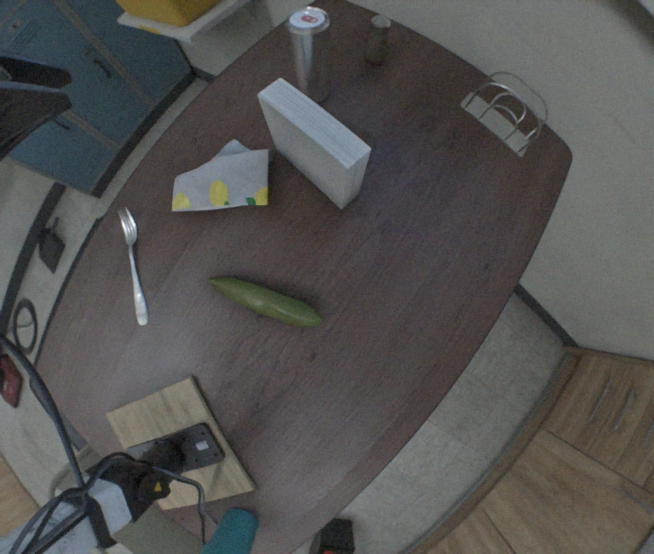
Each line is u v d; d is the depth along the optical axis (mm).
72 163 833
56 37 400
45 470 1054
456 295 359
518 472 861
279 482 348
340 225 362
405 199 364
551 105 341
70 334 357
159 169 367
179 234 363
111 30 565
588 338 872
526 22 239
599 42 177
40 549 71
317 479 348
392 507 1058
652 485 320
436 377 354
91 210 1118
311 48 254
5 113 60
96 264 362
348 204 364
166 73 948
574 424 770
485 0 249
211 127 369
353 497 347
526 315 1093
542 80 312
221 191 323
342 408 353
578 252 591
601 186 384
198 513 324
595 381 792
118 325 358
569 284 733
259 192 335
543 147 368
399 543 1047
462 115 370
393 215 363
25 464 1052
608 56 183
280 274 360
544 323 1091
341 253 361
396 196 364
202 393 354
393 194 364
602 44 175
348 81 372
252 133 368
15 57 51
